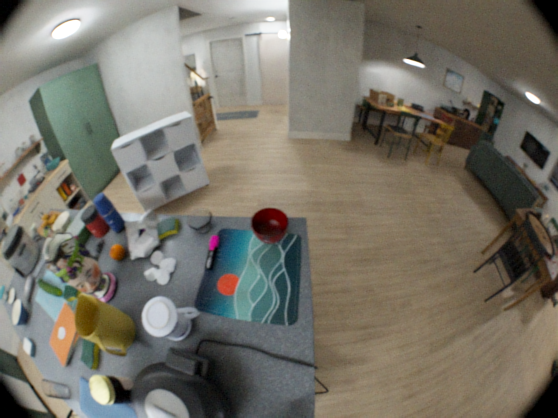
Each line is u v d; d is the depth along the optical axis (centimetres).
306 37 199.2
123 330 30.3
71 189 175.0
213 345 36.1
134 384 18.6
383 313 113.8
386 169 250.3
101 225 56.9
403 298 119.5
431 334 91.6
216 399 20.9
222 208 199.2
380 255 151.4
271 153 281.3
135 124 250.8
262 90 461.3
